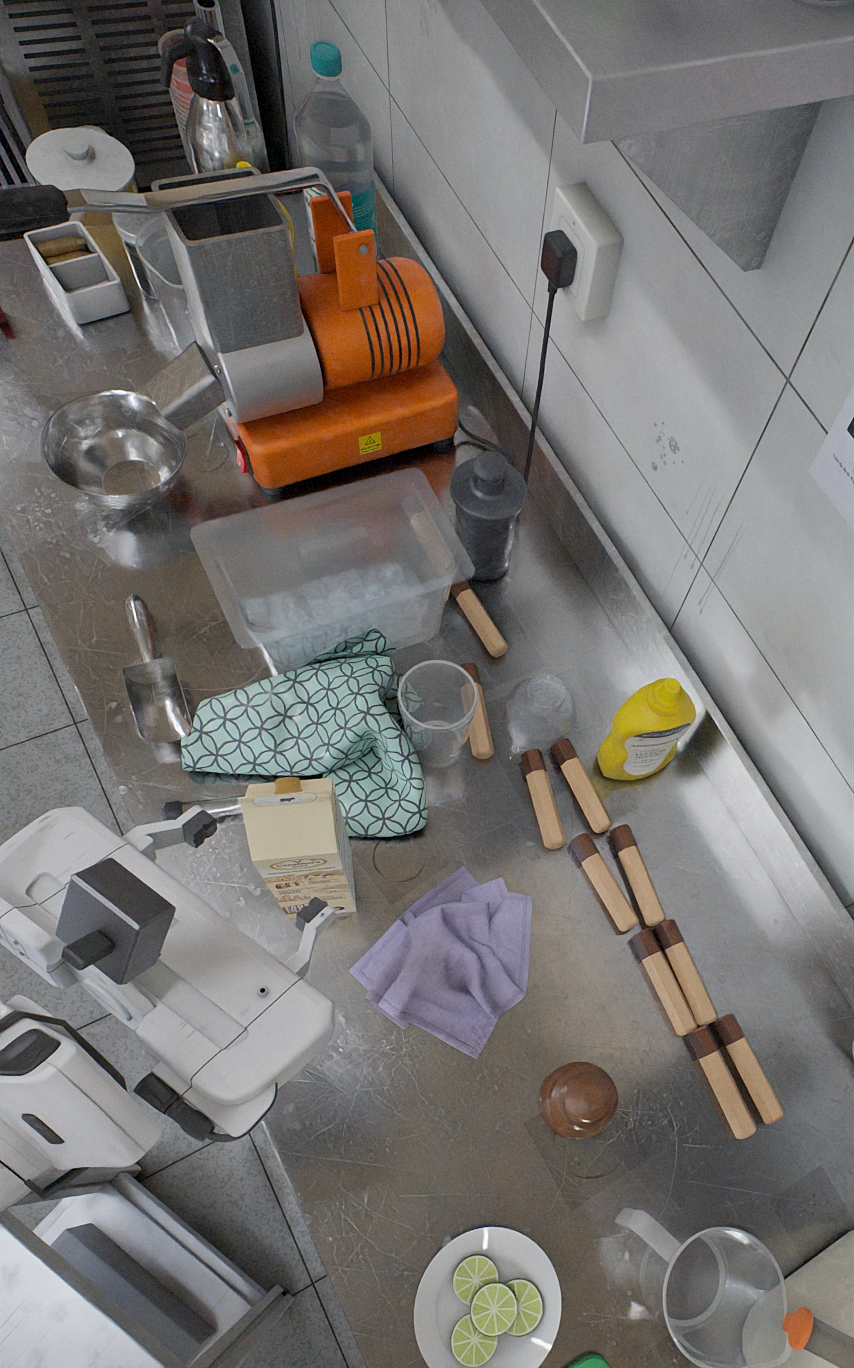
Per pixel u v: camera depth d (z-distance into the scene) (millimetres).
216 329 916
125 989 429
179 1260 1345
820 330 667
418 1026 910
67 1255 1239
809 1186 926
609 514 1084
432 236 1196
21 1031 383
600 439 1027
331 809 732
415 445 1156
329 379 1027
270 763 953
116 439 1081
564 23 420
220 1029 446
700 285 764
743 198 622
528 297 1035
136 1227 1351
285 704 951
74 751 1748
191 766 941
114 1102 372
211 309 894
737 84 451
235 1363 1032
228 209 857
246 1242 1498
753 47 442
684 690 954
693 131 553
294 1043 451
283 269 895
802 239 646
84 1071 363
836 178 600
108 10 1265
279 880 798
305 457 1077
